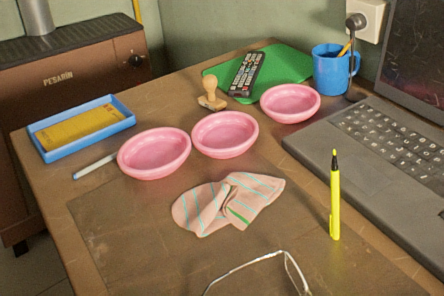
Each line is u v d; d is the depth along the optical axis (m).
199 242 0.628
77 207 0.706
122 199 0.714
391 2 0.908
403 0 0.855
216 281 0.540
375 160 0.732
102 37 1.535
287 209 0.672
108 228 0.663
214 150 0.764
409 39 0.846
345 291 0.550
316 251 0.603
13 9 1.601
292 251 0.605
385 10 0.912
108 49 1.559
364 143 0.774
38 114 1.474
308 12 1.128
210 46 1.636
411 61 0.844
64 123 0.918
